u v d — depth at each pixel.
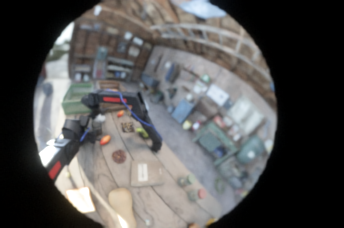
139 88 3.569
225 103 1.632
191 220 0.178
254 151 0.785
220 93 1.729
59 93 1.154
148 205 0.238
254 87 1.014
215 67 1.673
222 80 1.622
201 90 2.139
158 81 3.063
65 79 1.641
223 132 1.408
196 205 0.267
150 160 0.467
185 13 0.912
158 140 0.450
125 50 2.611
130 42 2.462
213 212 0.205
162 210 0.228
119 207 0.152
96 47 1.770
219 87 1.728
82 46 1.443
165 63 2.905
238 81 1.292
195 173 1.238
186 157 1.519
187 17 1.007
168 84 2.971
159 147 0.470
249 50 0.589
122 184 0.286
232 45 0.876
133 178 0.324
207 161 1.620
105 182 0.255
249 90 1.104
